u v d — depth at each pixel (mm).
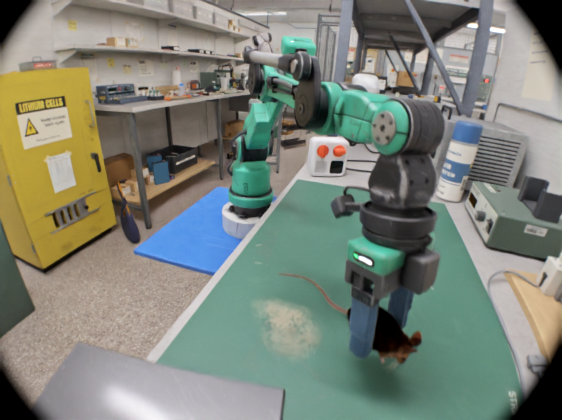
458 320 333
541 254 450
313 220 558
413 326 325
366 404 240
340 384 258
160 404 148
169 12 2348
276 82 364
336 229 530
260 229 516
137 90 2204
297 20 6850
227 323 321
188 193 2707
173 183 2426
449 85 1056
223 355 282
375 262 194
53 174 1462
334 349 295
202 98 2367
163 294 1488
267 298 360
